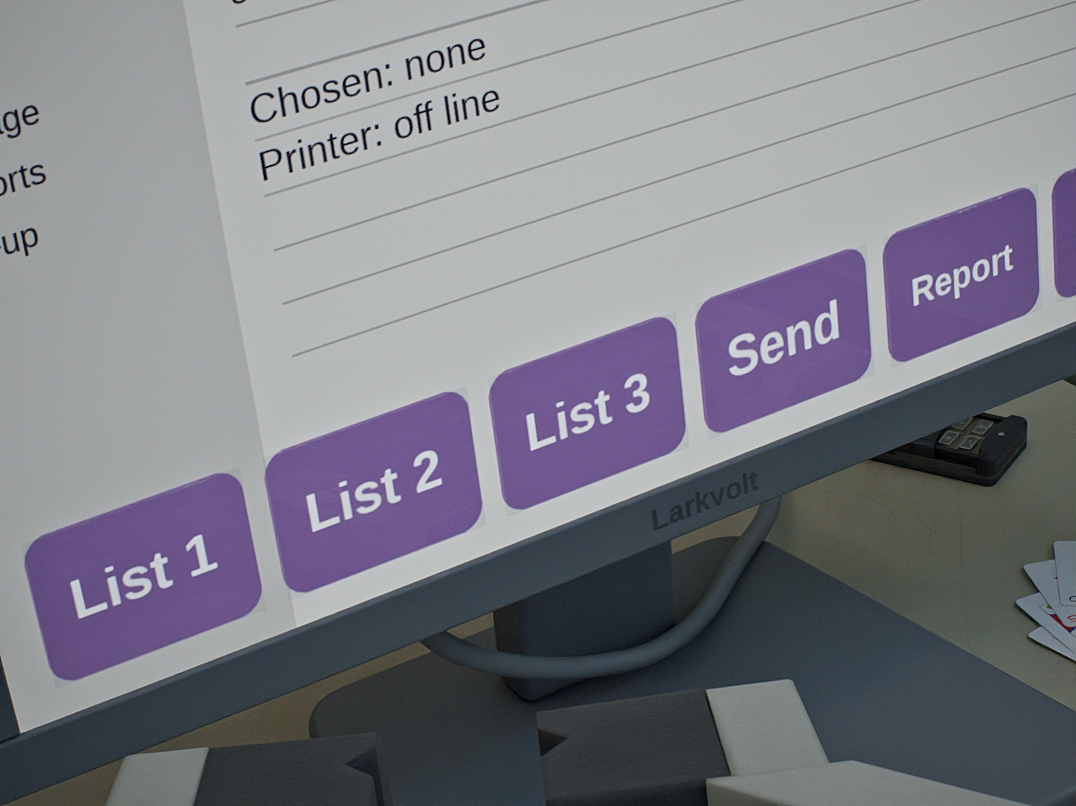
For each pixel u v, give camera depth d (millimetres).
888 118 690
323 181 601
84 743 614
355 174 605
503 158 626
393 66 601
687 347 678
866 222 698
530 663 731
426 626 659
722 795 120
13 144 555
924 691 770
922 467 915
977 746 742
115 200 573
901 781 116
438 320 632
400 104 605
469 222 627
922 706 763
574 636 778
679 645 785
